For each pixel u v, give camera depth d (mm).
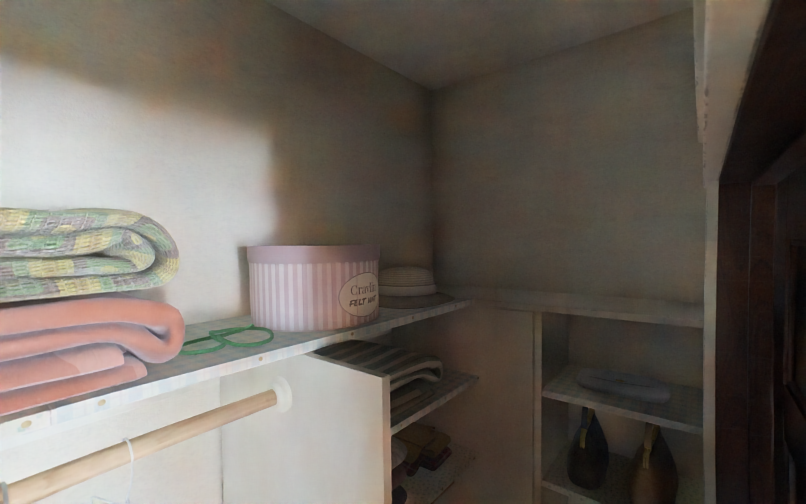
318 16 1123
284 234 1111
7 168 672
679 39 1134
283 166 1104
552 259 1390
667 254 1171
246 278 1019
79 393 481
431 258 1715
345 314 845
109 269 510
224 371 605
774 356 747
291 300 813
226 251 975
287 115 1111
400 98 1522
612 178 1256
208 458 947
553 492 1243
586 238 1314
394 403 934
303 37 1150
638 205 1213
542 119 1392
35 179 698
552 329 1207
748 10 207
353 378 635
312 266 812
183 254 893
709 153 543
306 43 1159
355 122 1329
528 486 1148
